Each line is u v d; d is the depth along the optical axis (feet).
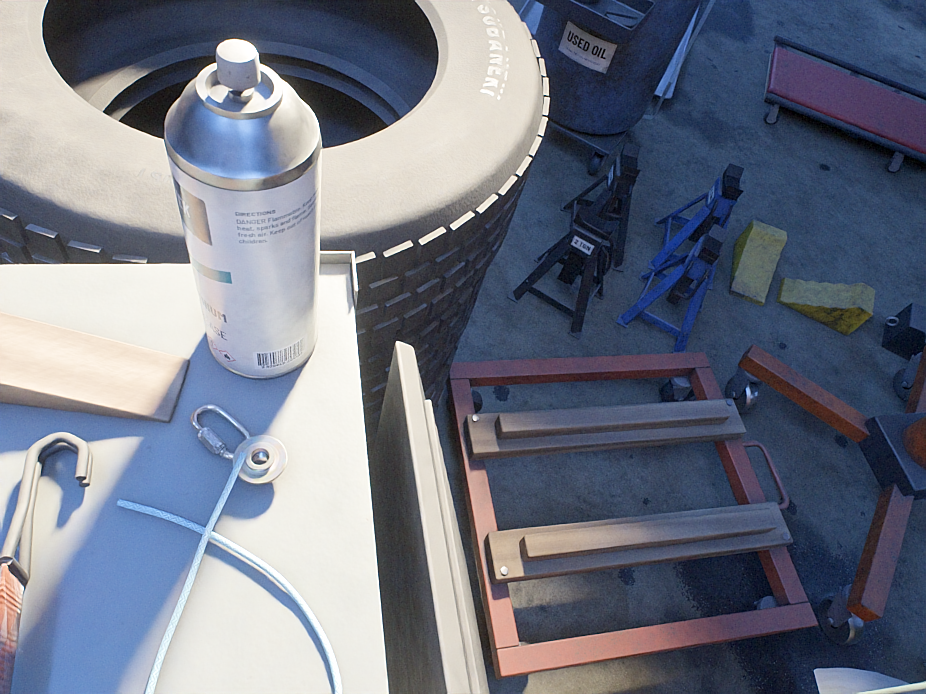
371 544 1.164
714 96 7.764
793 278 6.258
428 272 2.150
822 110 7.469
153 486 1.148
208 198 0.901
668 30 5.325
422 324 2.665
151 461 1.172
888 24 9.748
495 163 2.154
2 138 1.791
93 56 2.947
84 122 1.890
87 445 1.129
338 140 3.963
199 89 0.853
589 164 6.396
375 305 2.144
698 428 4.348
